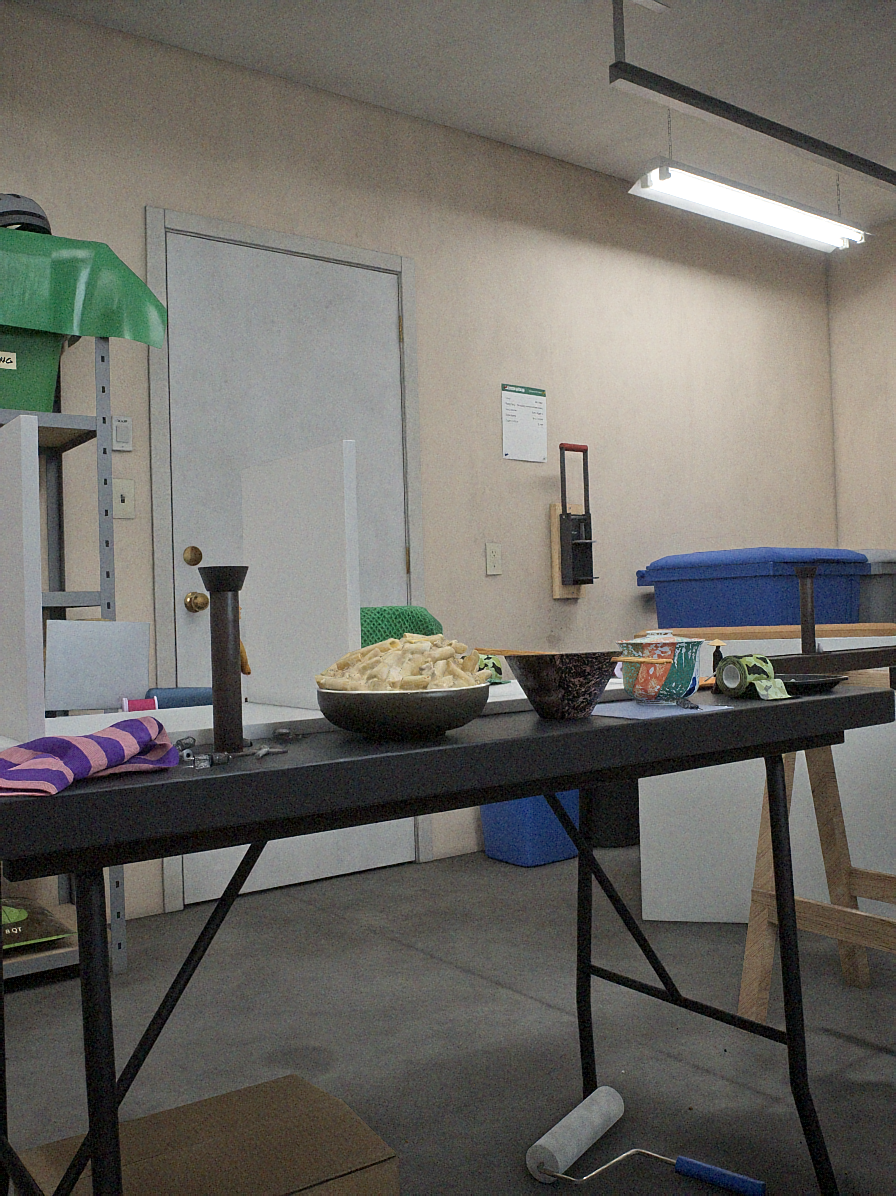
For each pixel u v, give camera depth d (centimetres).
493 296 391.9
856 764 277.2
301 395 343.6
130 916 305.9
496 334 392.2
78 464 300.7
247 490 135.4
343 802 92.4
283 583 127.9
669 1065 197.3
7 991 247.2
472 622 382.0
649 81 303.0
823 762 225.8
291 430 341.1
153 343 258.4
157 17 304.6
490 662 164.9
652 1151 165.9
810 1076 190.2
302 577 124.0
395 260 365.2
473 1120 178.3
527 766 104.7
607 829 379.1
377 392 360.8
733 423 470.9
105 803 80.2
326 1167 116.6
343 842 348.3
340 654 117.2
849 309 507.0
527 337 401.1
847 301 507.8
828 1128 170.8
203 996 241.3
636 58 337.0
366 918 300.4
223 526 326.4
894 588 417.3
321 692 104.4
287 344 341.1
